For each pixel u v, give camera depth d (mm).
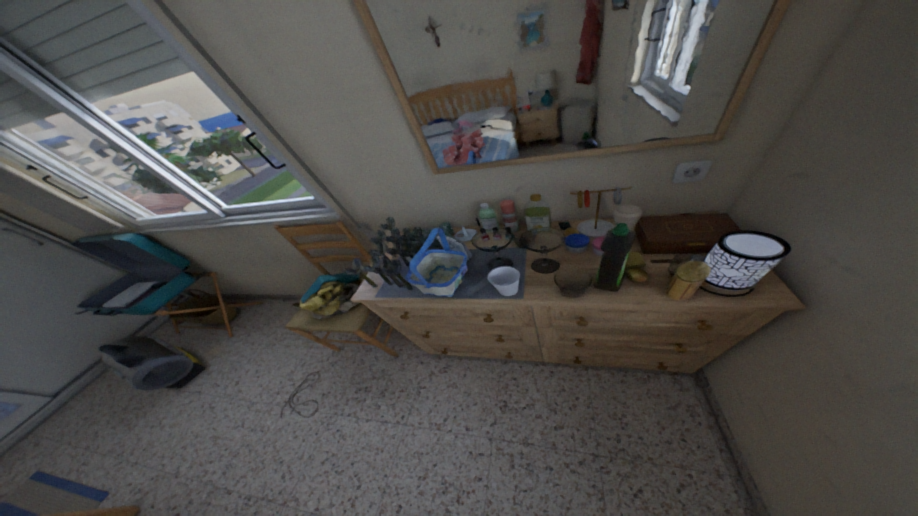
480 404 1286
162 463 1377
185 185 1273
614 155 824
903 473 488
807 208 644
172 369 1673
